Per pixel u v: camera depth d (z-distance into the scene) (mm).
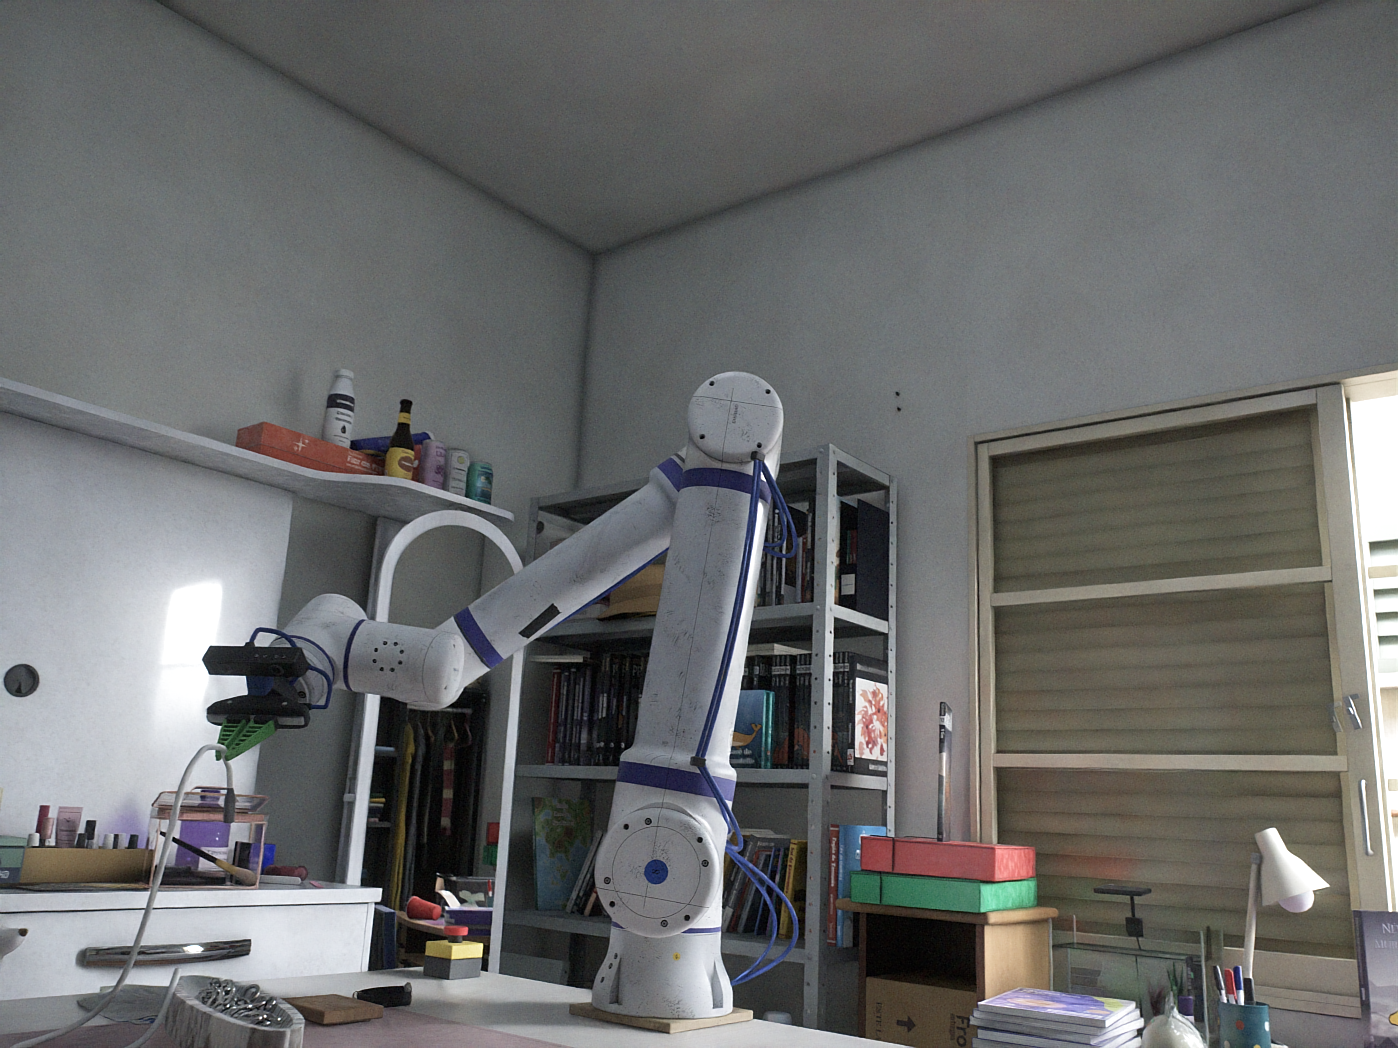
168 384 2520
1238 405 2356
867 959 2314
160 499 2423
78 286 2391
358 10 2595
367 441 2766
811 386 3030
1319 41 2412
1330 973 2045
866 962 2310
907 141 2983
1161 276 2510
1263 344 2347
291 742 2655
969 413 2726
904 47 2626
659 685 1544
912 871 2145
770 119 2919
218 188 2668
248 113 2752
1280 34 2466
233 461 2453
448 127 3024
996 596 2590
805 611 2477
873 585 2620
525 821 3186
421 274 3114
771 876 2549
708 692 1531
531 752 3232
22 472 2215
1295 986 2073
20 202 2319
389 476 2654
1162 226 2534
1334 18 2403
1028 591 2547
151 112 2560
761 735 2517
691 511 1599
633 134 3013
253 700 1476
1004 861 2145
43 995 1748
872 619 2597
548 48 2691
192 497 2479
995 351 2719
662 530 1759
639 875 1450
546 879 2927
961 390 2753
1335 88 2370
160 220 2548
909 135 2957
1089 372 2564
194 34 2664
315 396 2810
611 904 1450
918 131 2938
